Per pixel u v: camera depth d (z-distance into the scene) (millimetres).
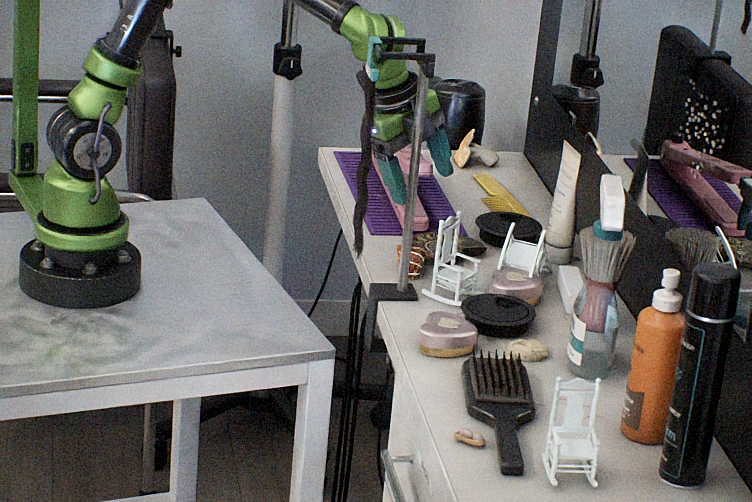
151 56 3234
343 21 2265
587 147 2534
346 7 2266
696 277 1836
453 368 2136
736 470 1966
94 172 2412
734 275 1832
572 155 2409
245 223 4016
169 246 2672
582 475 1926
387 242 2476
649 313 1962
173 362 2326
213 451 3614
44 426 3645
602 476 1928
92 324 2407
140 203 2818
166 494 3052
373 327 2309
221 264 2628
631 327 2288
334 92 3927
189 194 3966
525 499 1869
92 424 3671
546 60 2747
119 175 3920
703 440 1895
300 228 4044
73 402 2276
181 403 2960
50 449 3562
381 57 2149
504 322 2215
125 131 3882
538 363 2169
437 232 2487
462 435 1965
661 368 1963
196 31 3819
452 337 2147
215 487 3486
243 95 3894
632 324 2297
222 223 2772
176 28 3809
